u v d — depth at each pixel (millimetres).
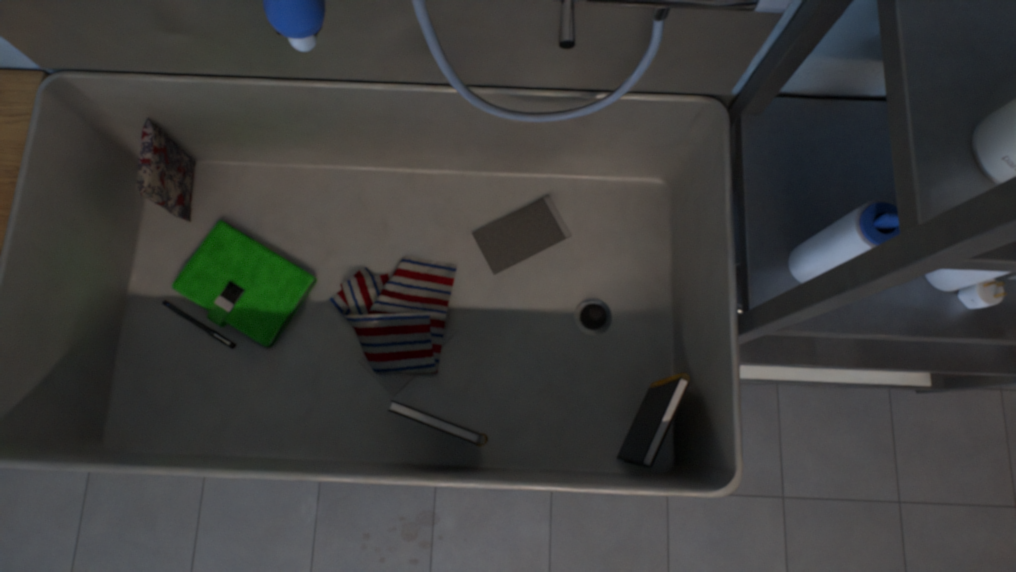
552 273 1238
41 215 991
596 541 1673
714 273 986
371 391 1187
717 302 966
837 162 963
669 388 1018
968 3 590
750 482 1707
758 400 1754
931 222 527
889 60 597
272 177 1279
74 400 1085
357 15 833
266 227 1256
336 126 1116
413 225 1258
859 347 1285
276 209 1264
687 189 1155
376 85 988
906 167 565
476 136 1131
